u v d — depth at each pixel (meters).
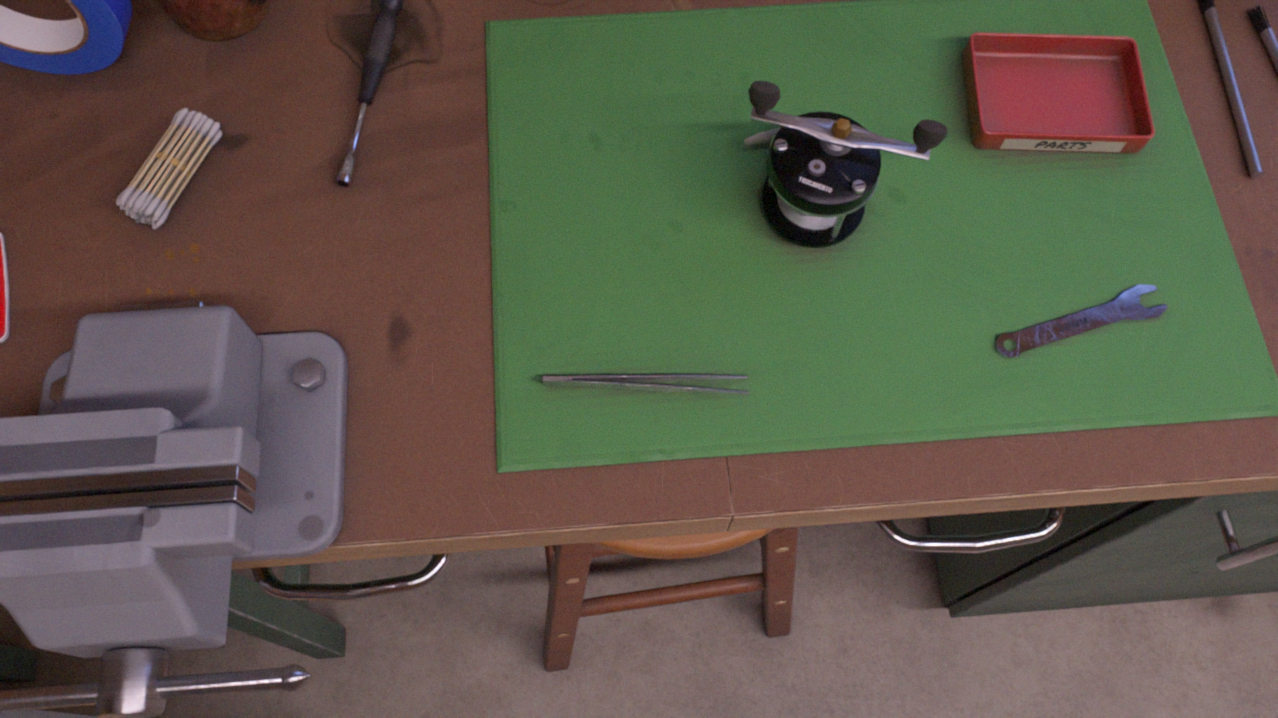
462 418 0.580
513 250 0.618
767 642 1.405
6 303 0.600
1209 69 0.681
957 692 1.383
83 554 0.423
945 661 1.398
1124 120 0.658
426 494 0.562
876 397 0.584
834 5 0.695
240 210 0.631
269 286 0.611
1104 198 0.637
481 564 1.443
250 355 0.554
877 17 0.691
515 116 0.656
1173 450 0.577
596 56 0.675
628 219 0.628
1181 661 1.402
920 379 0.589
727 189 0.637
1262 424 0.584
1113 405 0.584
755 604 1.425
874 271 0.616
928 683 1.387
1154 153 0.651
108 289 0.609
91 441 0.442
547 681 1.382
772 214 0.614
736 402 0.582
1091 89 0.667
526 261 0.615
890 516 0.591
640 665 1.392
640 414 0.578
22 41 0.646
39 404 0.580
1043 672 1.394
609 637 1.406
